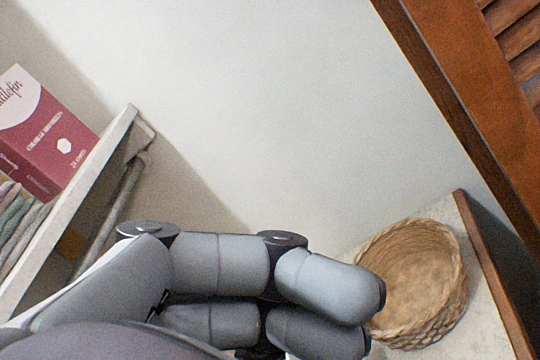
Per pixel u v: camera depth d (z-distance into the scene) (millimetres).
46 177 614
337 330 105
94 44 704
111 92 749
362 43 675
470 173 792
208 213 884
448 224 769
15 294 450
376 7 557
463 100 460
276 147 788
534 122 474
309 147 784
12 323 60
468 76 447
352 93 722
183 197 865
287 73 710
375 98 724
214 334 115
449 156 776
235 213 879
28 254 482
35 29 697
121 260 84
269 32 675
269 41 683
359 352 106
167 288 100
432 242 737
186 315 114
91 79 738
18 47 715
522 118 471
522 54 451
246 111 752
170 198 869
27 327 59
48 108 660
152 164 826
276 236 114
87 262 613
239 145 791
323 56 691
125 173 768
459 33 425
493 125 475
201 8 662
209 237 109
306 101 735
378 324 731
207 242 108
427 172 797
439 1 410
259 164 811
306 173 815
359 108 736
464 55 436
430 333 627
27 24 693
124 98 754
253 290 110
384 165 795
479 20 419
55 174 623
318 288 101
